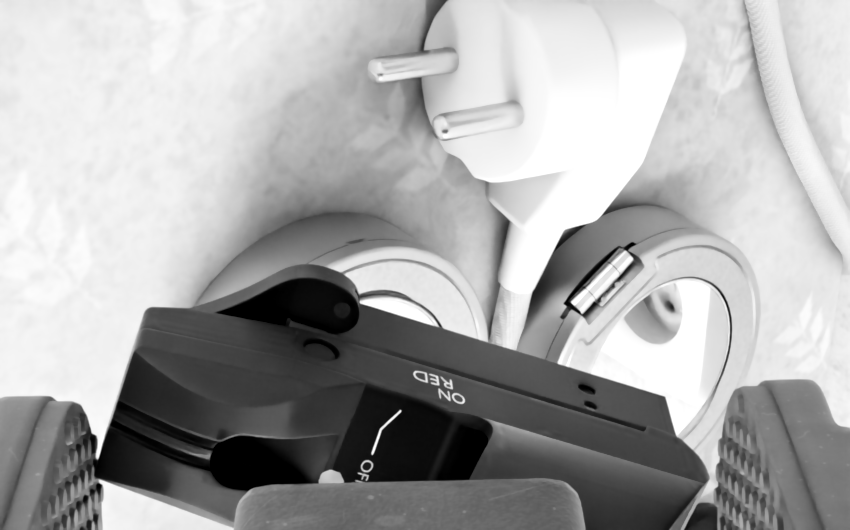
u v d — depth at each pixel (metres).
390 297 0.319
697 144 0.386
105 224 0.295
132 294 0.304
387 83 0.322
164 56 0.289
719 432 0.437
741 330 0.388
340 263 0.308
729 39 0.378
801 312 0.438
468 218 0.349
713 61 0.378
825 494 0.197
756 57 0.382
